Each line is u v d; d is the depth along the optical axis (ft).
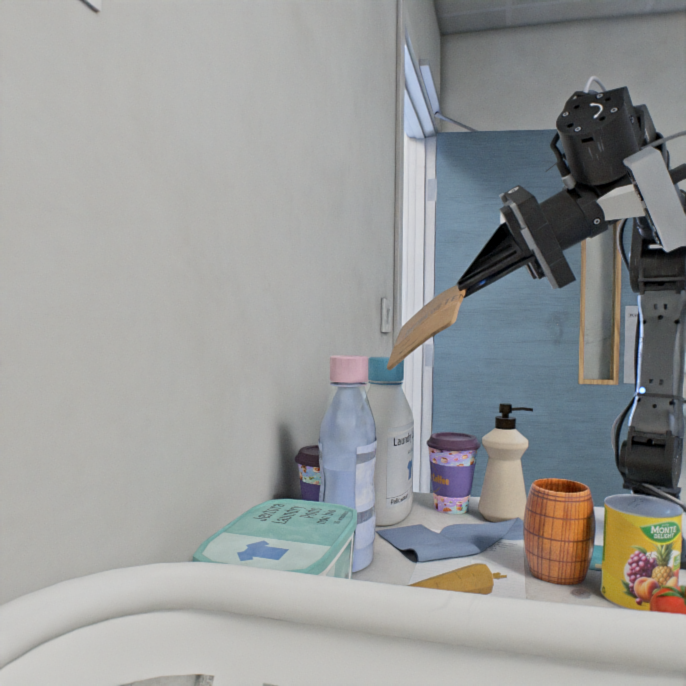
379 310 4.415
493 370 7.785
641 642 0.482
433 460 2.766
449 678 0.529
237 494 2.040
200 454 1.779
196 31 1.691
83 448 1.265
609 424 7.557
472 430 7.848
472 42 8.385
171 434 1.616
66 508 1.214
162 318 1.562
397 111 4.936
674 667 0.478
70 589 0.543
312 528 1.651
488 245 1.918
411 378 8.179
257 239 2.168
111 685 0.554
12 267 1.065
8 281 1.056
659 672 0.487
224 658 0.583
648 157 1.461
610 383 7.535
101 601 0.552
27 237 1.098
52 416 1.173
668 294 2.315
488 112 8.345
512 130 7.670
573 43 7.983
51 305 1.165
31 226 1.107
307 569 1.352
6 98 1.035
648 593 1.747
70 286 1.217
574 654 0.497
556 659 0.509
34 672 0.504
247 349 2.102
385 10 4.440
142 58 1.438
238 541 1.538
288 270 2.495
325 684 0.556
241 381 2.058
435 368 7.910
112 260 1.351
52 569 1.173
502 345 7.759
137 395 1.458
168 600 0.581
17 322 1.080
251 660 0.577
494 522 2.611
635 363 2.513
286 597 0.564
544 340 7.669
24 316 1.096
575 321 7.599
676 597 1.580
